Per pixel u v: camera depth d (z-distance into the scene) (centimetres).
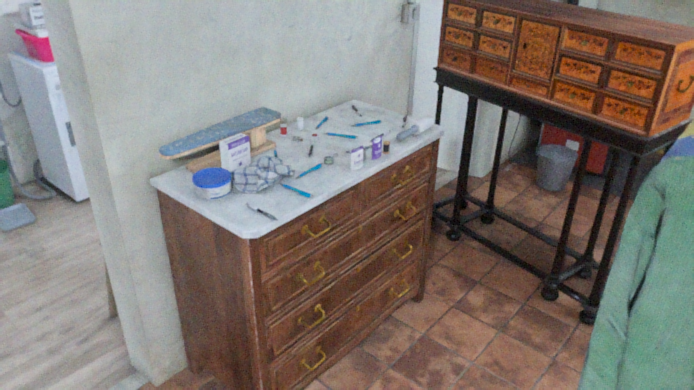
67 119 317.1
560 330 250.3
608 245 233.2
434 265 291.2
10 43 328.1
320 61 227.9
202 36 180.7
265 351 181.5
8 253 294.2
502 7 241.0
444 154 384.9
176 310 212.9
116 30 158.1
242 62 197.1
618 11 432.5
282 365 192.3
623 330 105.8
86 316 253.2
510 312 260.3
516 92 247.1
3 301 261.1
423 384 222.2
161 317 208.1
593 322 250.6
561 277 267.2
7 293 266.1
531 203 349.2
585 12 234.2
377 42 253.0
